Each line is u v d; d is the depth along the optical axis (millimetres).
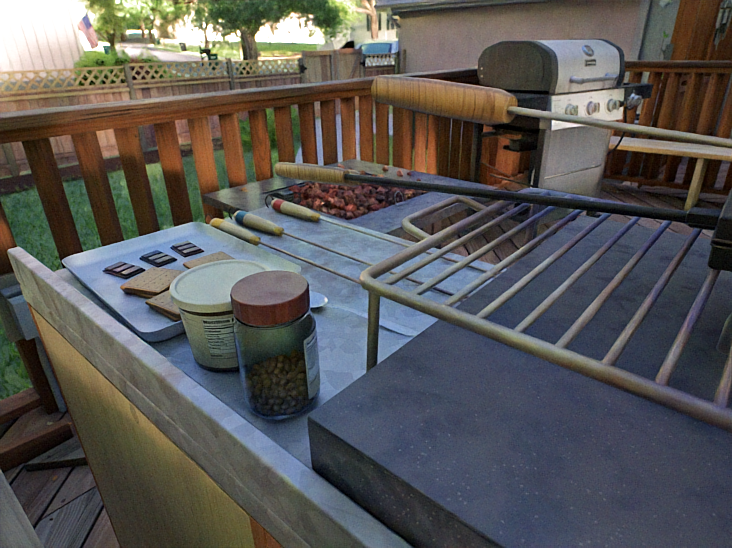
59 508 1355
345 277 651
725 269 332
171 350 513
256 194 1809
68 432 1569
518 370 325
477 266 675
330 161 2461
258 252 712
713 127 6111
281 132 2191
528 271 464
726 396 219
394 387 312
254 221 835
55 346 652
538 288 432
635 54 6412
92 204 1675
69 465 1482
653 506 229
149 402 442
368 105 2546
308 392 412
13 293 1431
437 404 297
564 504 231
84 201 6103
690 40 3654
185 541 533
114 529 880
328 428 280
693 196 3440
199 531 477
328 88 2243
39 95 7435
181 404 380
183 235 811
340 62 11966
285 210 907
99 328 468
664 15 6128
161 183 6993
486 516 226
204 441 373
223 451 352
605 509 228
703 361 330
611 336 360
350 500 283
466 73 3096
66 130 1506
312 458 304
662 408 289
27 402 1640
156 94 8804
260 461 313
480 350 347
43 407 1716
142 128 8742
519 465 253
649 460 254
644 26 6264
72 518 1323
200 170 1942
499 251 2935
